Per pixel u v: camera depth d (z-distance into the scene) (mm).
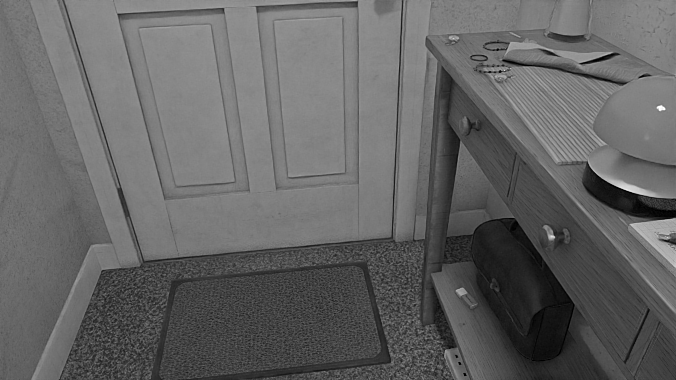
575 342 1123
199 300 1520
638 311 508
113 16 1251
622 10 952
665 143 463
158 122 1432
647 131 469
